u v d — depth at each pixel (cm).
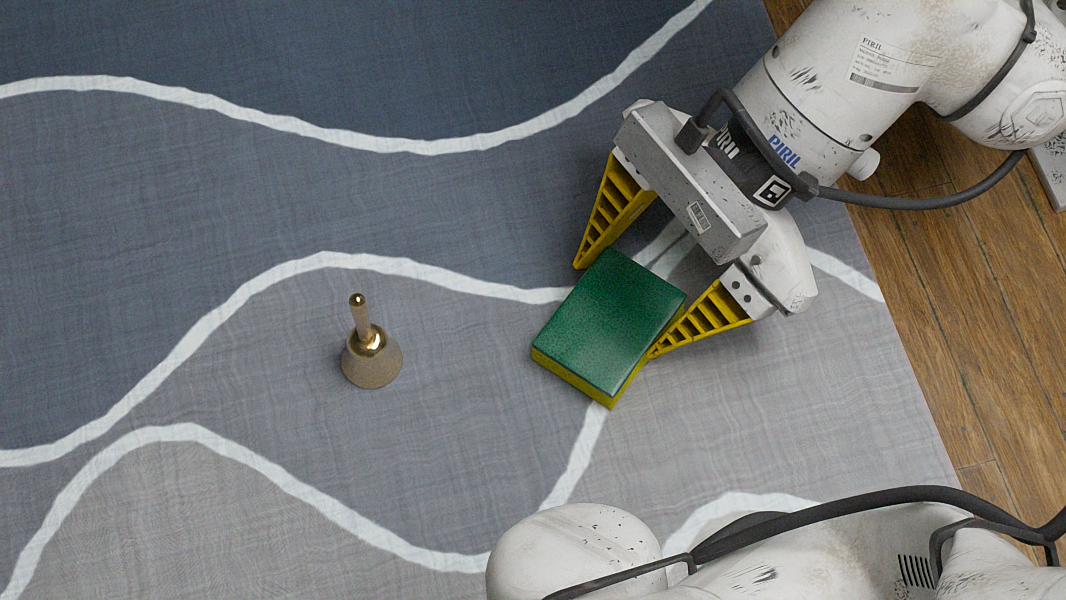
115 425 83.9
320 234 89.1
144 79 93.6
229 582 80.1
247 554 80.8
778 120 74.9
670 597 54.1
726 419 84.3
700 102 93.2
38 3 96.1
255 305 87.1
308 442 83.5
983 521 48.6
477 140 91.9
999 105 75.0
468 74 94.0
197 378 85.1
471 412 84.3
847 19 72.4
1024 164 91.6
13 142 91.6
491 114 92.7
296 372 85.3
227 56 94.4
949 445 83.8
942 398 85.0
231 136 91.9
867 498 53.4
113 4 96.1
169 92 93.3
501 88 93.6
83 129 92.1
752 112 75.8
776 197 78.2
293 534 81.2
